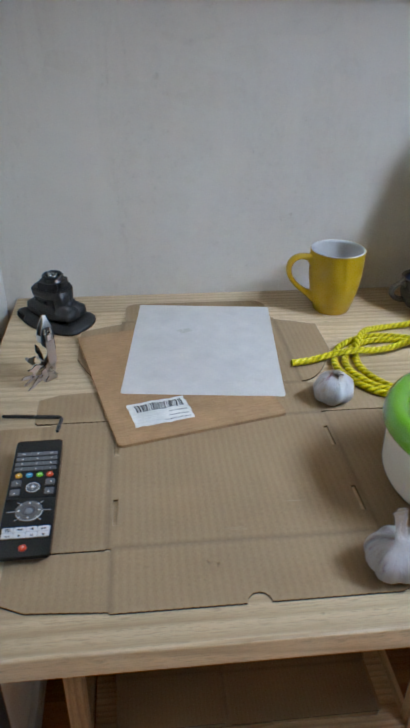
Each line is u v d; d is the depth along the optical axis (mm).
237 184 1018
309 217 1060
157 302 1068
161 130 963
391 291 1036
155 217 1032
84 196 1002
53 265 1056
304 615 529
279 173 1016
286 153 1001
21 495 624
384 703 1161
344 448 723
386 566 535
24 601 534
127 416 765
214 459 702
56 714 1205
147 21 887
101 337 941
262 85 946
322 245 1036
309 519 623
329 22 911
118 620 523
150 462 696
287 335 963
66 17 874
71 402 797
